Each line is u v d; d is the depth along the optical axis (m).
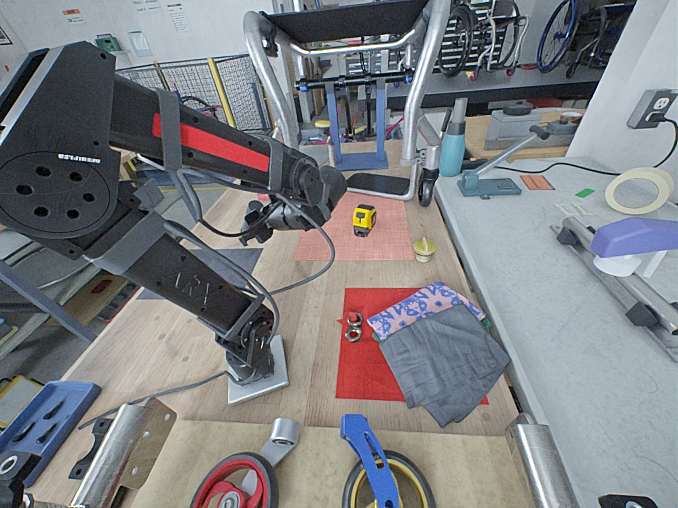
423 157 2.784
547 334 0.452
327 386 0.415
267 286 0.595
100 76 0.157
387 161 1.072
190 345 0.493
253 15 0.508
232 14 3.348
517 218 0.714
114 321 0.553
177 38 3.547
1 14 3.493
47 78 0.140
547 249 0.612
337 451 0.335
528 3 3.676
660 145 0.965
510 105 1.140
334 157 0.858
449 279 0.566
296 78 4.733
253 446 0.347
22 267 1.546
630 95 0.873
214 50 3.606
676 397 0.365
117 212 0.199
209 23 3.421
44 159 0.147
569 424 0.351
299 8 0.862
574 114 1.360
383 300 0.536
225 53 3.620
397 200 0.838
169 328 0.528
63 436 0.382
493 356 0.420
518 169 0.938
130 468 0.285
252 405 0.403
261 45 0.503
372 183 0.894
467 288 0.543
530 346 0.438
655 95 0.829
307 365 0.445
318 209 0.428
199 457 0.342
